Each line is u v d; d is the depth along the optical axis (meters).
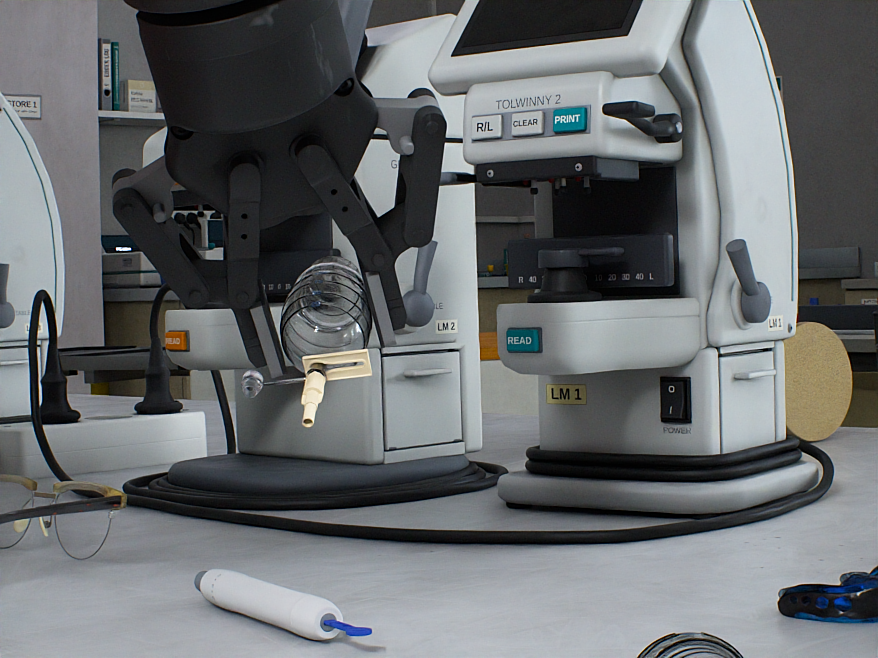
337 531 0.948
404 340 1.154
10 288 1.516
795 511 0.984
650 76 0.958
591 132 0.923
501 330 0.954
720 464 0.982
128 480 1.191
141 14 0.606
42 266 1.546
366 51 1.158
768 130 1.038
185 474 1.146
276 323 1.128
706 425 0.988
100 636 0.685
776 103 1.047
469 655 0.639
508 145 0.956
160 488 1.142
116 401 2.128
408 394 1.156
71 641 0.675
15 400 1.529
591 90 0.924
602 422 1.031
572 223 1.036
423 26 1.173
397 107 0.651
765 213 1.032
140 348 4.372
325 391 1.159
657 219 1.000
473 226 1.201
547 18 0.964
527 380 2.847
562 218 1.040
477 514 1.025
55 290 1.558
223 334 1.102
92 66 4.904
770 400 1.052
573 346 0.935
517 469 1.258
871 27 5.782
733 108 1.000
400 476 1.131
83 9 4.876
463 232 1.194
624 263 0.975
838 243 5.924
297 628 0.671
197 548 0.919
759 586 0.754
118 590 0.792
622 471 1.006
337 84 0.621
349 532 0.943
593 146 0.923
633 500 0.985
